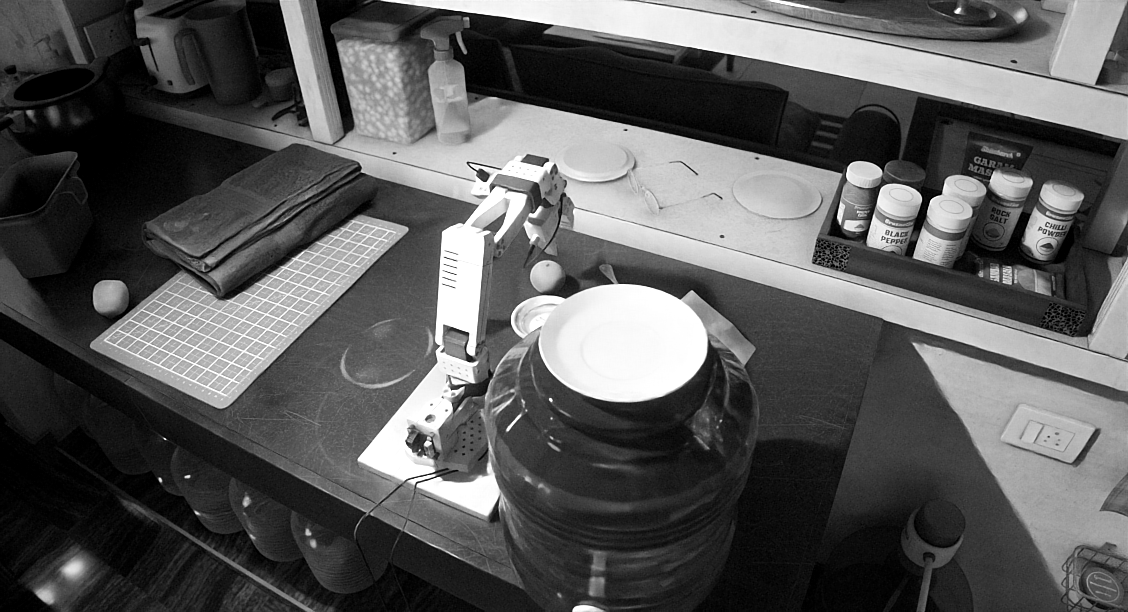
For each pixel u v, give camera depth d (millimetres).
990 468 1176
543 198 909
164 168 1443
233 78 1502
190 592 1589
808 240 1121
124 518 1738
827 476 849
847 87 3558
